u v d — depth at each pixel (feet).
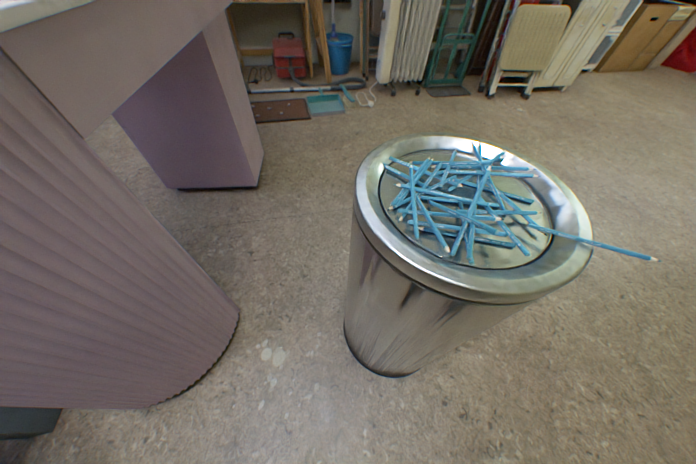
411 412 2.155
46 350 1.062
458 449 2.011
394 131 5.170
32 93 0.825
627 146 5.116
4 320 0.898
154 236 1.362
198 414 2.095
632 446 2.062
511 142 5.056
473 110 5.920
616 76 7.787
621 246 3.420
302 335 2.529
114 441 1.969
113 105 1.125
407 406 2.181
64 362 1.171
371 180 1.082
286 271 2.990
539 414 2.178
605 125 5.671
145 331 1.431
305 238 3.316
